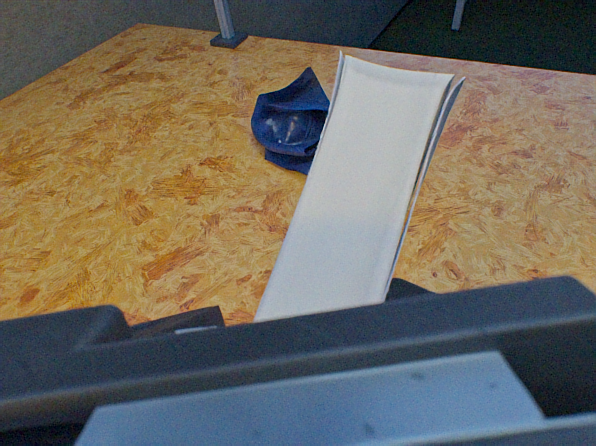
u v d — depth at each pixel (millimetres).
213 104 653
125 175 540
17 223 492
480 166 488
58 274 428
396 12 3082
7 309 402
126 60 808
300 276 82
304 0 1799
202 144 575
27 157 593
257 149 555
